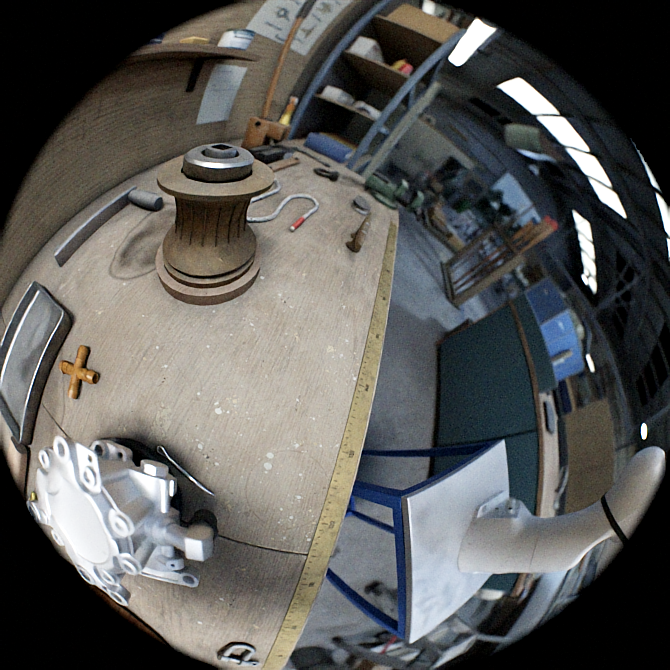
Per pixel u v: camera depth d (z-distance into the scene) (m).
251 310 0.272
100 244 0.172
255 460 0.195
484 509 0.255
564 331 2.235
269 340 0.267
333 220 0.471
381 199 0.685
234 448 0.191
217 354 0.226
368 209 0.550
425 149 5.524
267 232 0.350
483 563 0.152
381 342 0.360
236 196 0.145
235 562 0.122
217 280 0.229
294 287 0.324
